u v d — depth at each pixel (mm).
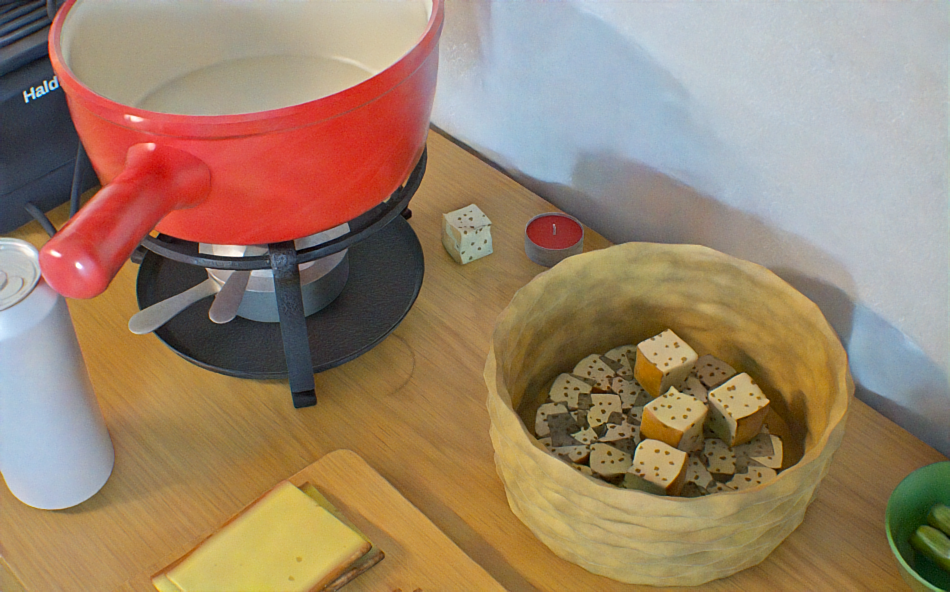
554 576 646
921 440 735
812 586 638
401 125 648
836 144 674
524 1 808
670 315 737
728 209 765
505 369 672
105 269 536
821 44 647
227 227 642
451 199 872
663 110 764
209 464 699
